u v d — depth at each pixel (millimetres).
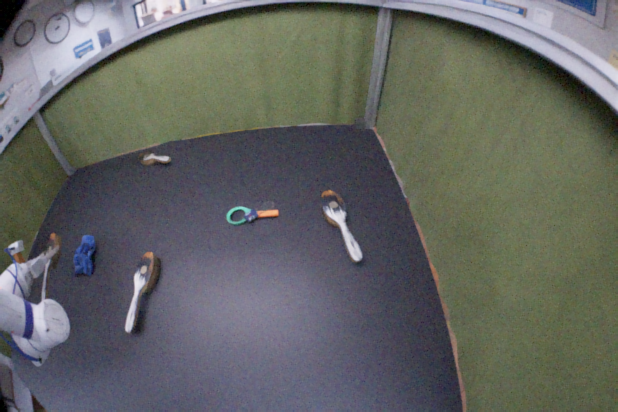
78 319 359
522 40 136
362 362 397
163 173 732
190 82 674
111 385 281
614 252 88
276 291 489
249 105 811
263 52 640
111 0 1385
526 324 223
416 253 555
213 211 623
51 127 524
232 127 879
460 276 407
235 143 833
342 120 920
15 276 134
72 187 708
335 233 588
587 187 130
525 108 207
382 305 473
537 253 221
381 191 684
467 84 318
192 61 605
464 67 315
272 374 377
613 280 84
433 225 531
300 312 462
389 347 415
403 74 571
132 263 501
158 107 719
